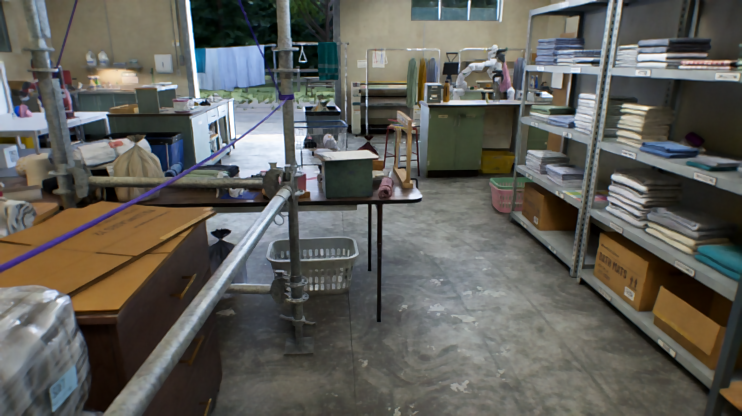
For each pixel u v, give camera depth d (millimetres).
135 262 1370
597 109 2930
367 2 9070
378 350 2465
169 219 1710
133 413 768
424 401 2098
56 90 2157
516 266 3465
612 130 3303
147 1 8812
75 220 1695
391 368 2322
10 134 5018
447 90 5973
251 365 2345
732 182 1946
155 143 4938
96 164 2565
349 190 2493
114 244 1480
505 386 2194
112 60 9080
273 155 7477
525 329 2656
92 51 9008
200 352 1813
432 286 3160
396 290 3106
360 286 3161
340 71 9414
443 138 5885
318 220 4457
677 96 2873
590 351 2456
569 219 3872
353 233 4123
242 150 7889
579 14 3914
